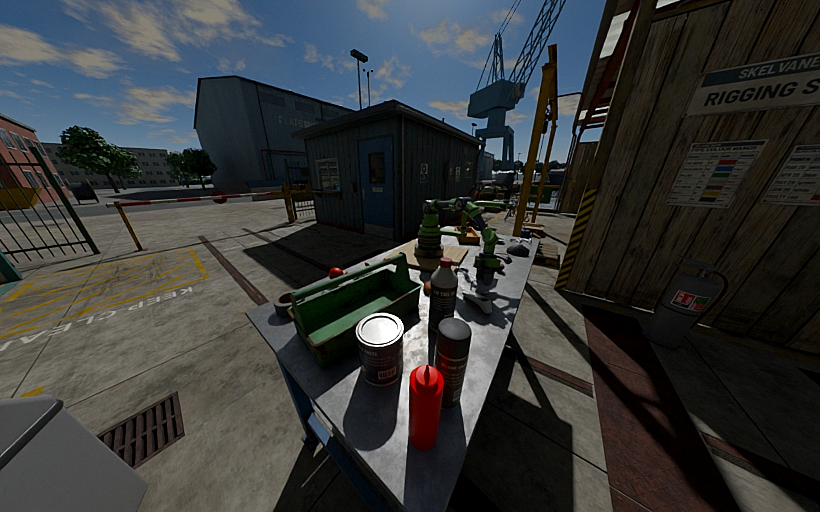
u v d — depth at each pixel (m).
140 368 1.380
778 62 1.182
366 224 4.701
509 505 0.790
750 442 0.947
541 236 4.618
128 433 1.010
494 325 0.636
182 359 1.464
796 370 1.305
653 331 1.585
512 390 1.257
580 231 2.091
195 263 3.217
